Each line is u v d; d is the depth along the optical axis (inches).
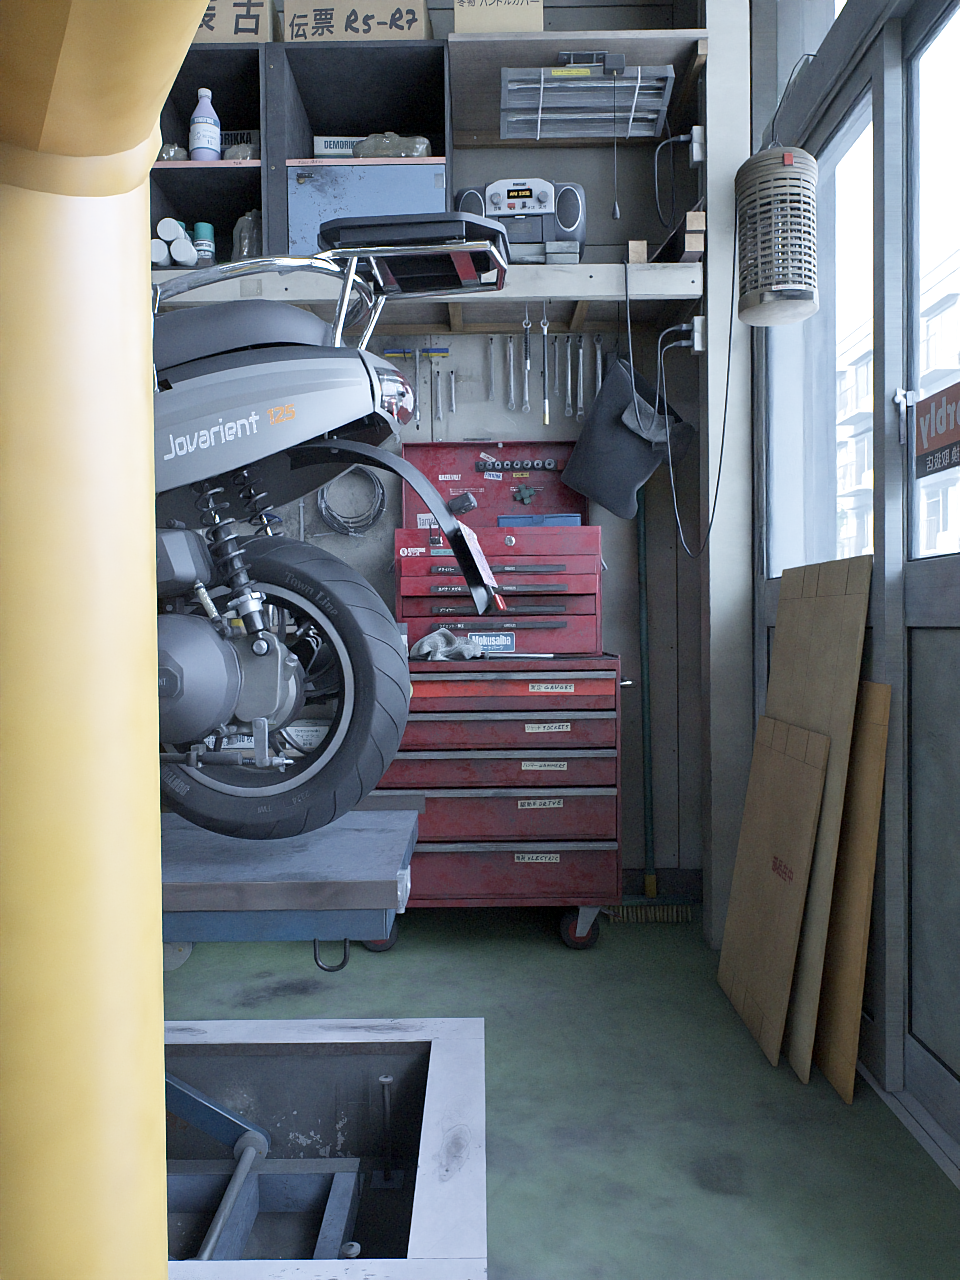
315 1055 77.26
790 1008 72.88
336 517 109.60
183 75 98.77
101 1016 11.87
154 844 12.80
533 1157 59.76
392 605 112.82
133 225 12.40
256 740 55.83
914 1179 56.90
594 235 111.61
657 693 112.91
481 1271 49.30
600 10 110.95
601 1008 82.70
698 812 113.14
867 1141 61.11
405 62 96.98
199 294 94.88
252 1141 70.64
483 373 112.07
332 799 58.08
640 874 113.28
